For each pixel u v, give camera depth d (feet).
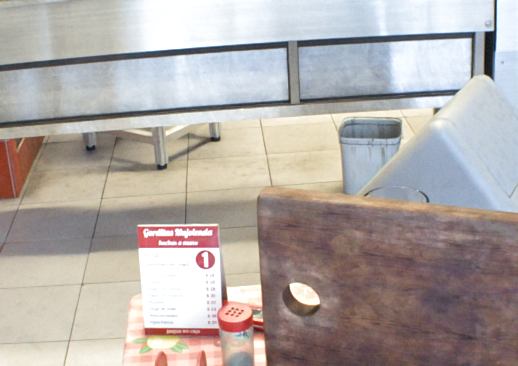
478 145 5.252
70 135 13.344
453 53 8.597
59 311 8.723
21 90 8.533
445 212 2.935
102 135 13.251
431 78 8.694
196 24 8.228
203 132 13.099
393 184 5.374
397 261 3.050
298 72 8.599
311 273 3.201
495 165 5.270
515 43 8.457
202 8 8.169
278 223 3.169
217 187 11.274
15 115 8.634
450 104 5.435
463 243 2.929
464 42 8.556
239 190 11.149
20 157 11.606
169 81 8.580
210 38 8.290
